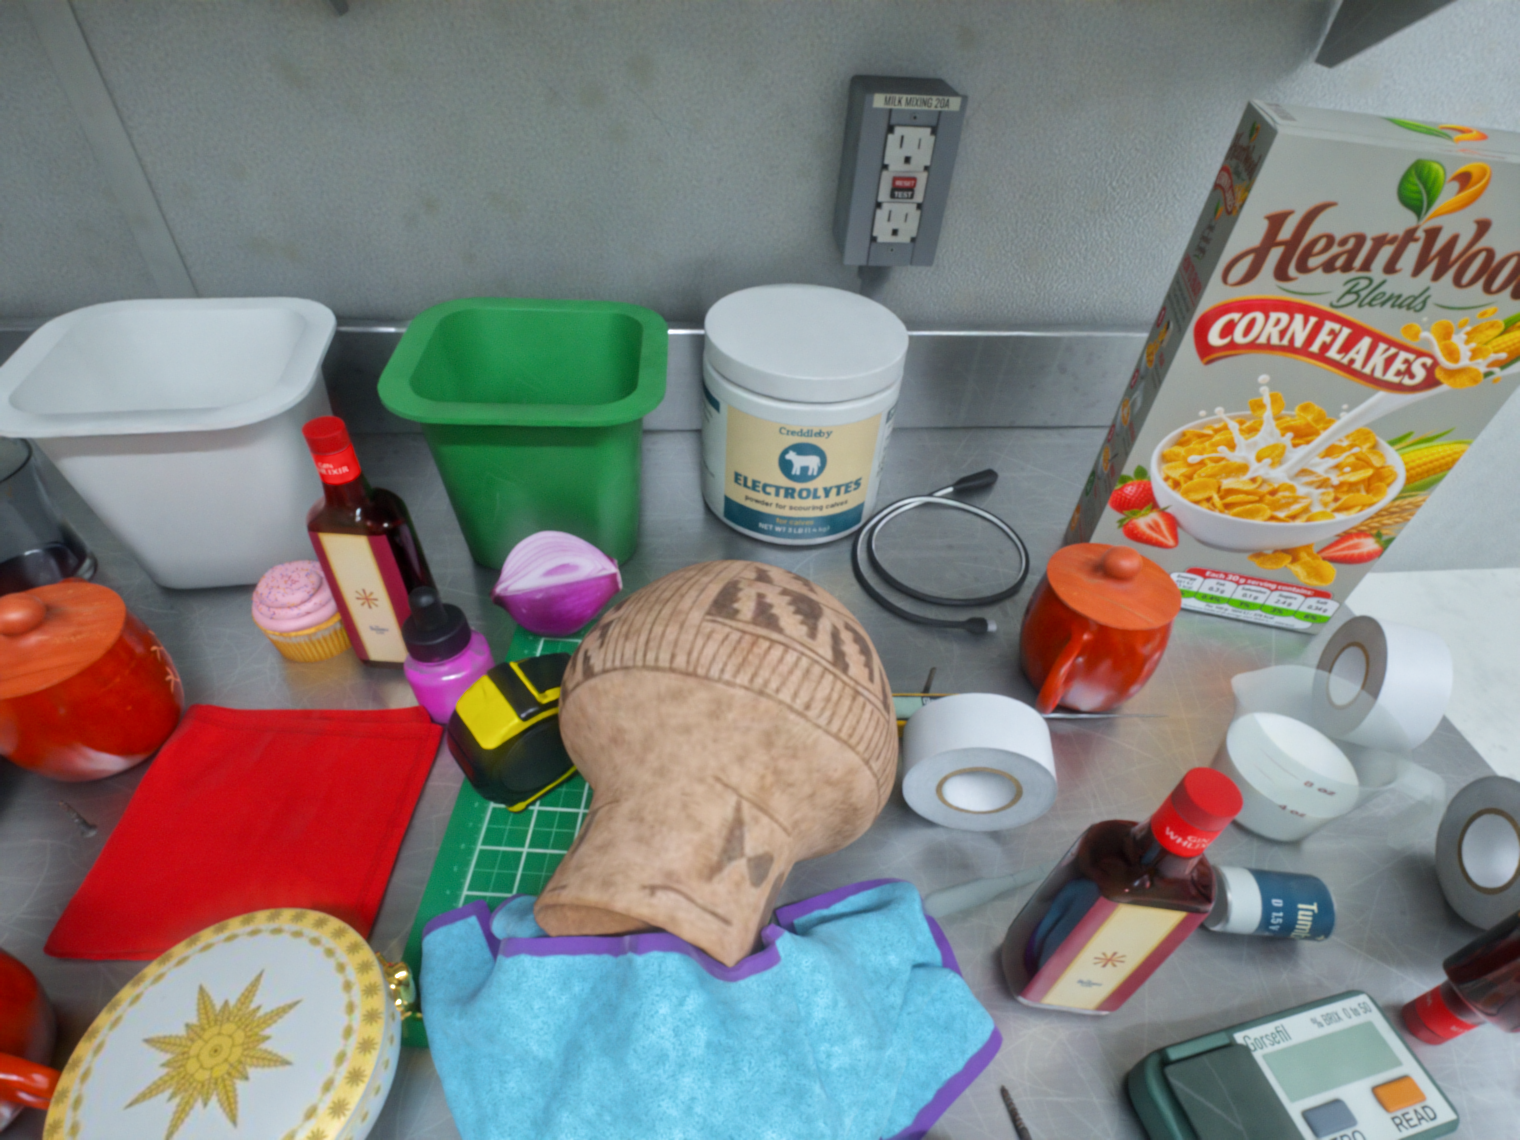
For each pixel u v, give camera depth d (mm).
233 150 562
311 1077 294
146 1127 281
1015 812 442
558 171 595
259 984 315
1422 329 443
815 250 658
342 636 517
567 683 364
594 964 342
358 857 422
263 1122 283
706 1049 319
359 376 665
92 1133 280
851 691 338
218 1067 294
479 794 415
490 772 407
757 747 324
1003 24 562
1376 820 483
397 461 679
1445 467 491
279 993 313
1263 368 476
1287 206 419
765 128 591
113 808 438
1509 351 440
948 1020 376
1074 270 697
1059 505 693
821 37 555
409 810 444
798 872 436
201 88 535
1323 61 590
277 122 553
